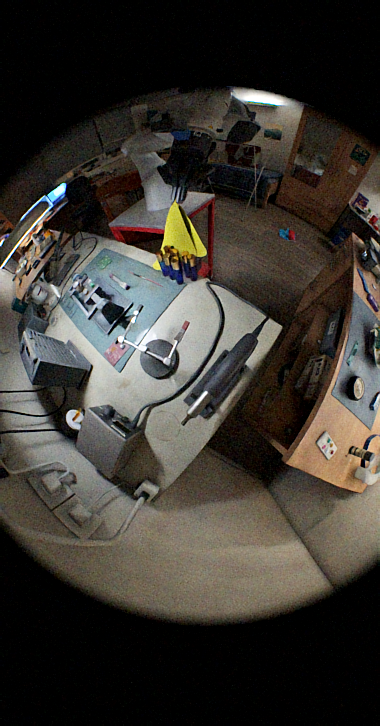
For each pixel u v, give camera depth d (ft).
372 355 0.994
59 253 1.472
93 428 0.751
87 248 1.418
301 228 4.736
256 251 4.252
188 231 0.923
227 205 4.919
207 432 1.027
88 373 1.074
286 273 4.096
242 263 4.126
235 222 4.593
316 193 3.033
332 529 0.601
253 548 0.676
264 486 2.498
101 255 1.349
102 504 0.588
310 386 1.819
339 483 0.768
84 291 0.921
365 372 0.963
